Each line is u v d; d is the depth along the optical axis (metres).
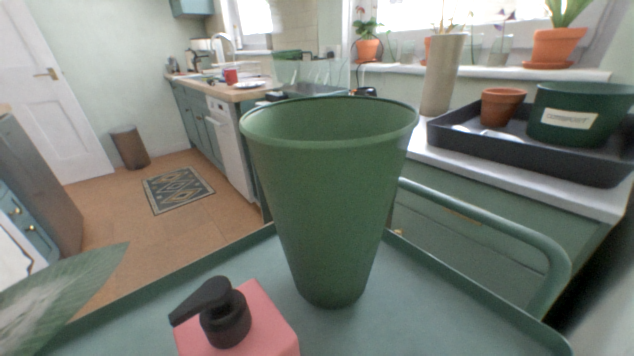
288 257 0.301
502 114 0.704
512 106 0.686
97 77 2.379
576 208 0.411
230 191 2.141
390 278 0.372
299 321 0.322
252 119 0.270
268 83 1.541
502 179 0.484
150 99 2.706
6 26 1.852
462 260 0.634
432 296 0.342
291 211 0.230
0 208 1.045
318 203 0.211
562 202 0.422
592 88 0.619
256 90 1.318
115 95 2.512
